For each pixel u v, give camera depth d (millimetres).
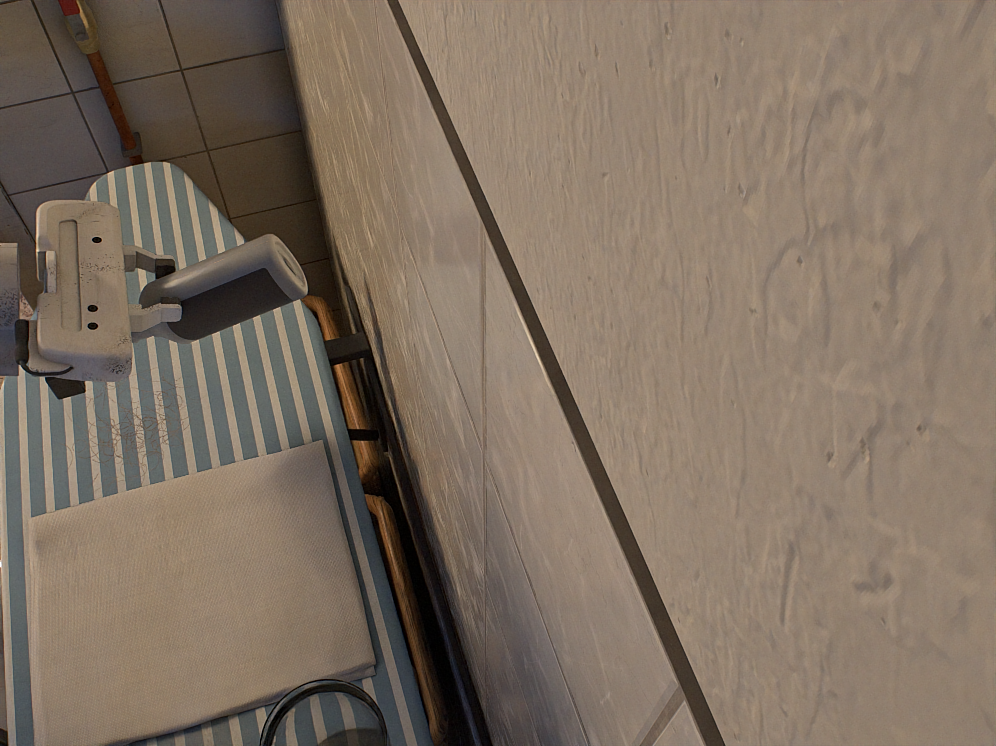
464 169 295
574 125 189
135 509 898
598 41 164
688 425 170
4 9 1106
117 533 883
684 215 148
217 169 1415
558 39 185
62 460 931
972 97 81
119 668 809
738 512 158
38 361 733
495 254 276
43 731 776
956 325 91
